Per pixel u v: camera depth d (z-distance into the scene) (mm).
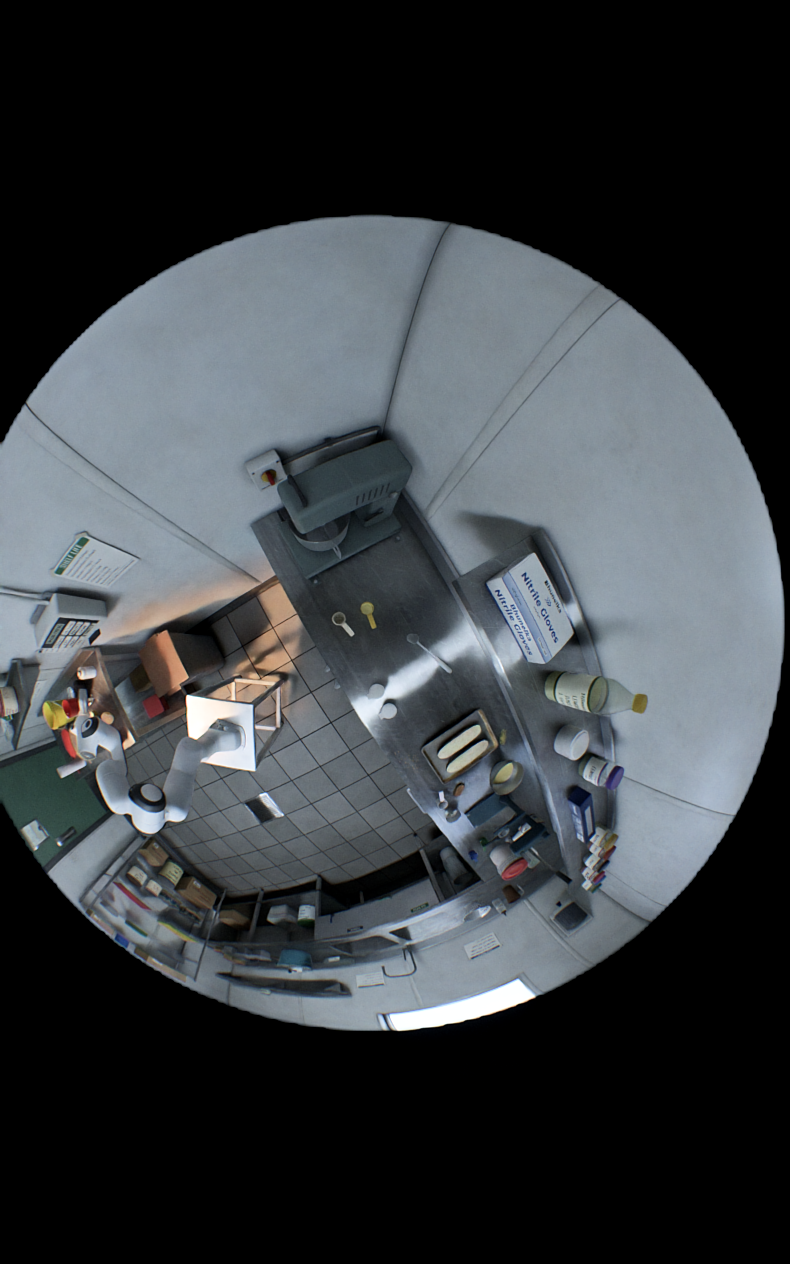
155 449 368
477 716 1046
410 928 1068
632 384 105
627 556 315
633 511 259
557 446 328
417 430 656
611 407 176
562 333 128
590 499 334
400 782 1883
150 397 236
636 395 115
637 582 314
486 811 1027
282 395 456
